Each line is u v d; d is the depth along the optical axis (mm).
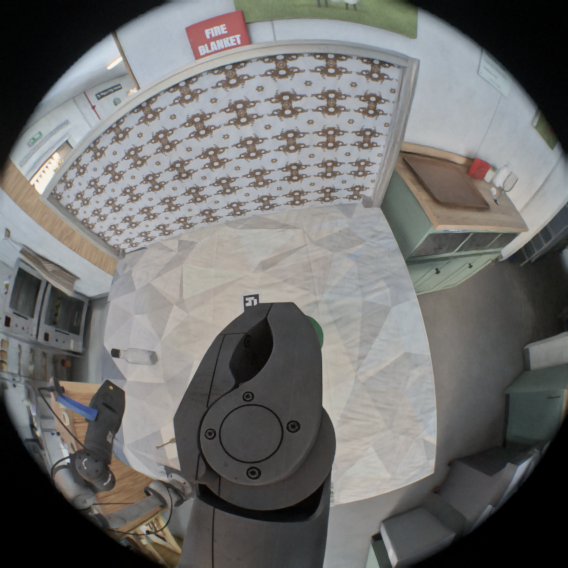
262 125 406
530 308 1011
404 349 500
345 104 346
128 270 758
